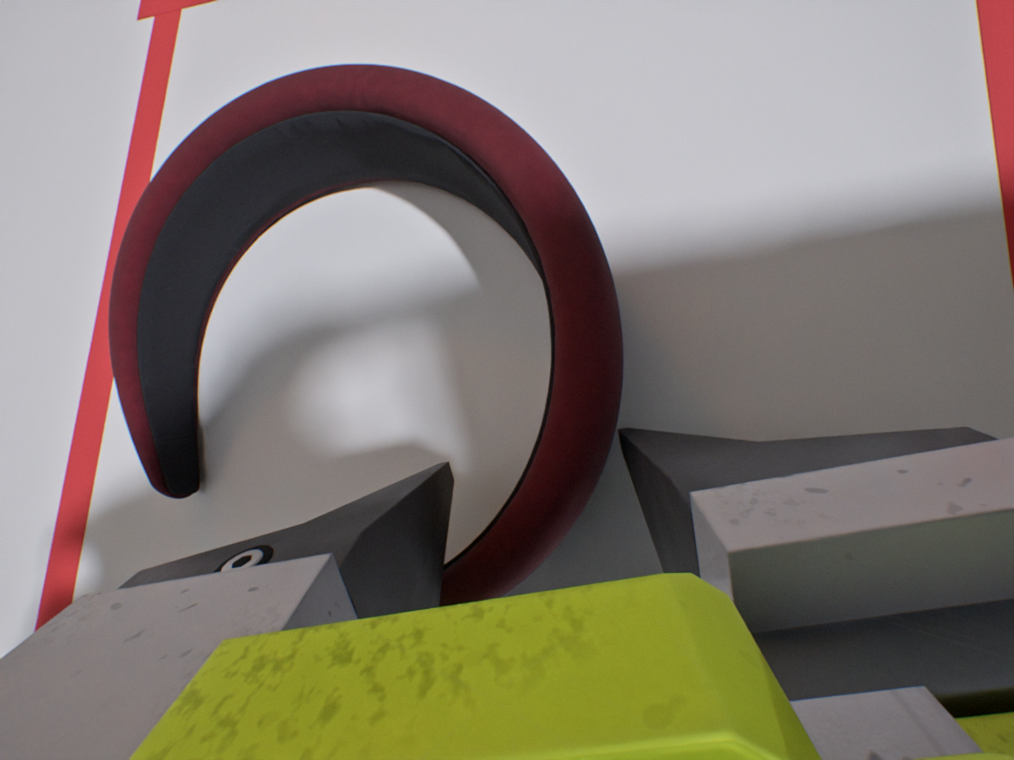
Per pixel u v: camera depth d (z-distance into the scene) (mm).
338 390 149
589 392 92
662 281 129
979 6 119
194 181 137
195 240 149
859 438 62
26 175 207
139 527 160
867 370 113
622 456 124
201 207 143
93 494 168
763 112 129
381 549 72
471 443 135
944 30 121
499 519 97
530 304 137
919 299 112
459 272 145
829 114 125
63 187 199
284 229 165
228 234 156
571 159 142
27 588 168
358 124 126
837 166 122
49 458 176
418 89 111
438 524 102
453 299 144
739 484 53
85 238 191
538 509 93
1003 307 108
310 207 164
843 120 124
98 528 164
